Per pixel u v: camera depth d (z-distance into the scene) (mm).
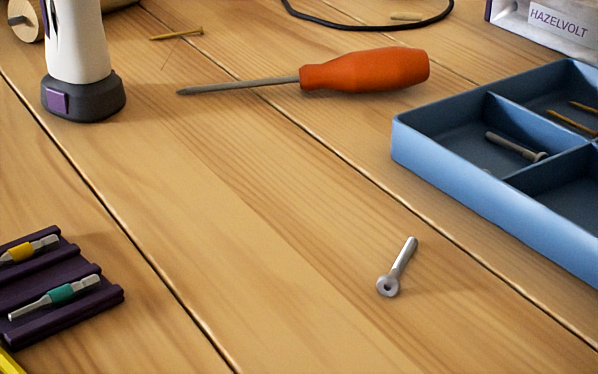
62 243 493
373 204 541
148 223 520
